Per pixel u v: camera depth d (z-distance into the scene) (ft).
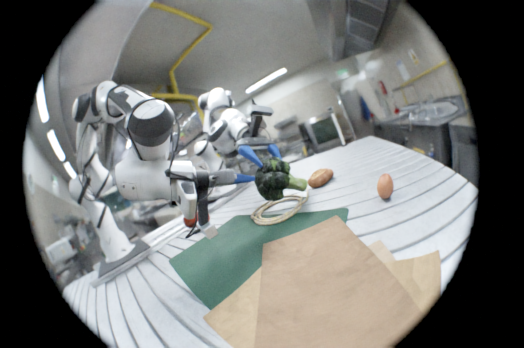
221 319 0.410
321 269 0.537
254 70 9.622
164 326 0.332
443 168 0.384
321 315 0.293
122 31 1.296
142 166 0.777
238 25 4.559
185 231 2.019
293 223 1.128
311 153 6.470
